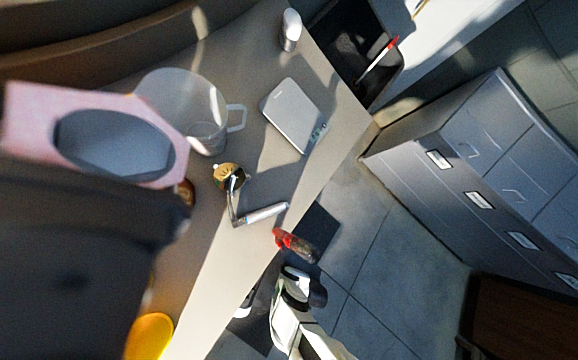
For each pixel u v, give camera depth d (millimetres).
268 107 451
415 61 1397
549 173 1297
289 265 1169
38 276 54
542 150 1279
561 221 1324
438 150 1199
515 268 1694
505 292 1867
